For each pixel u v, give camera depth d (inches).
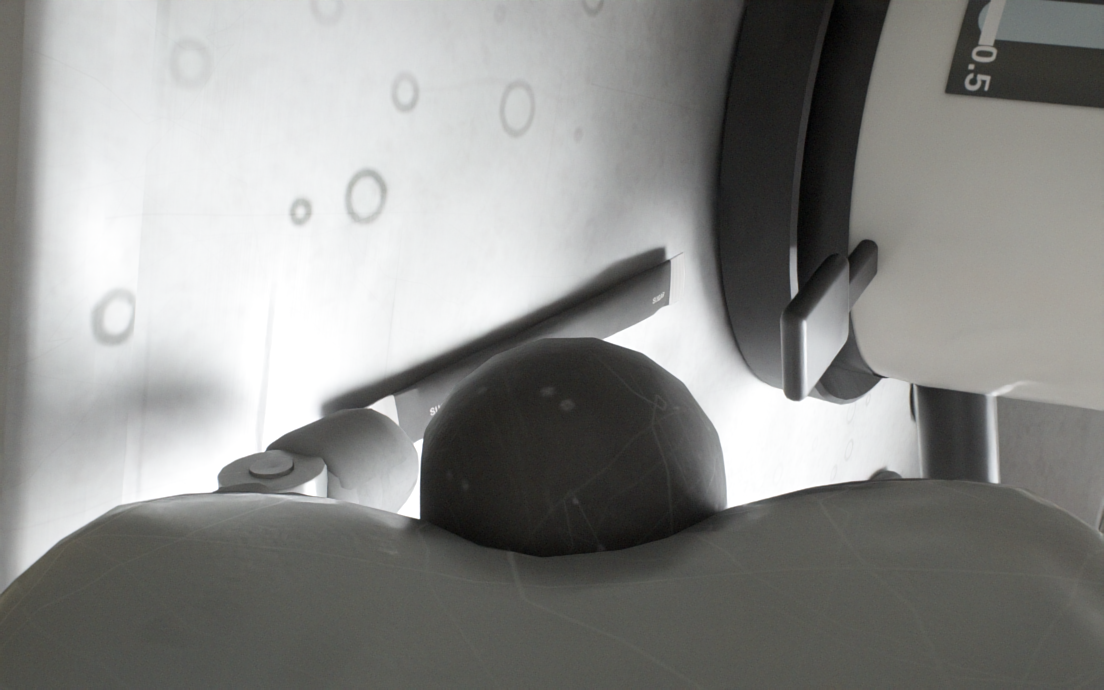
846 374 12.69
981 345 9.81
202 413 5.38
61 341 4.56
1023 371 9.91
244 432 5.66
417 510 7.13
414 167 6.31
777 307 10.19
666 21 8.44
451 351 7.04
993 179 8.78
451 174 6.62
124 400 4.96
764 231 9.73
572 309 7.97
